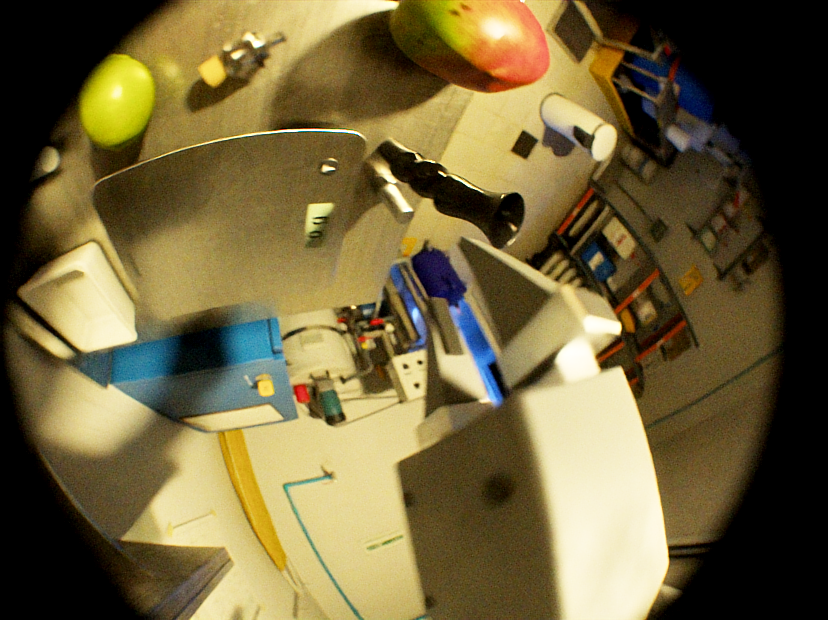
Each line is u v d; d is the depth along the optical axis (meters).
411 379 1.126
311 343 1.142
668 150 0.548
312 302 0.392
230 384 0.392
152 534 0.131
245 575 0.326
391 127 0.188
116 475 0.129
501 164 1.238
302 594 0.515
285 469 1.173
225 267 0.225
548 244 2.367
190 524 0.268
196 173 0.122
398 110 0.171
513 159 1.212
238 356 0.350
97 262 0.100
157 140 0.083
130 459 0.189
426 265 1.663
